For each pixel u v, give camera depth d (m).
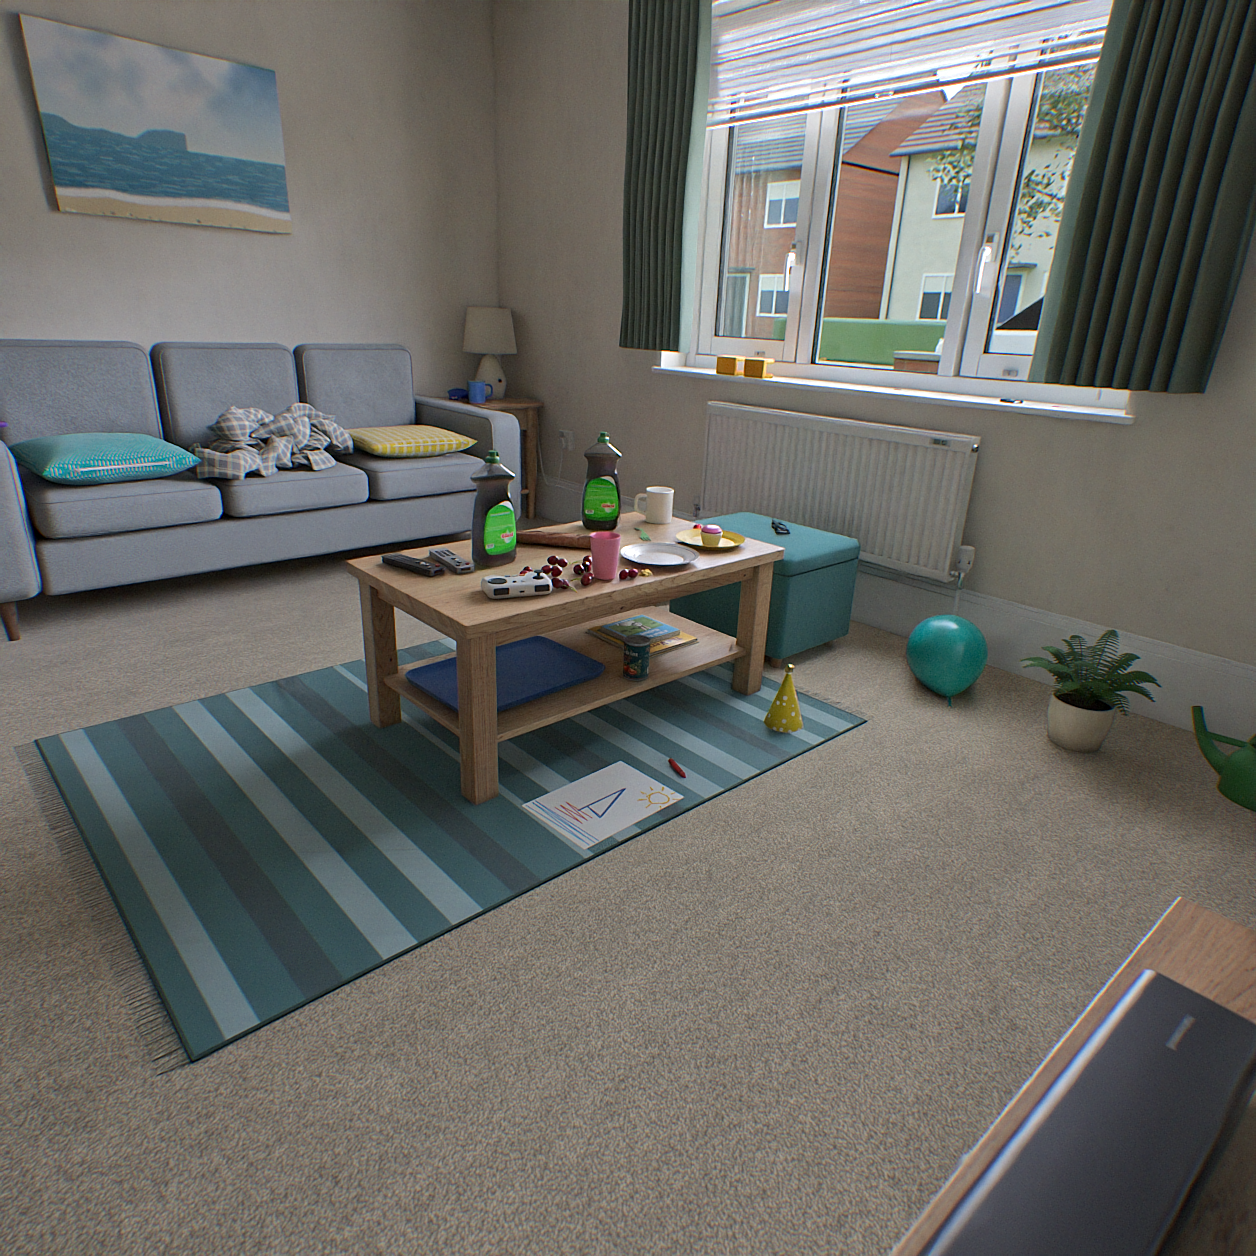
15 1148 1.093
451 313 4.113
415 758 2.007
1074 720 2.142
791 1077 1.222
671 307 3.274
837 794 1.938
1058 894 1.635
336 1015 1.296
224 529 2.856
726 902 1.570
